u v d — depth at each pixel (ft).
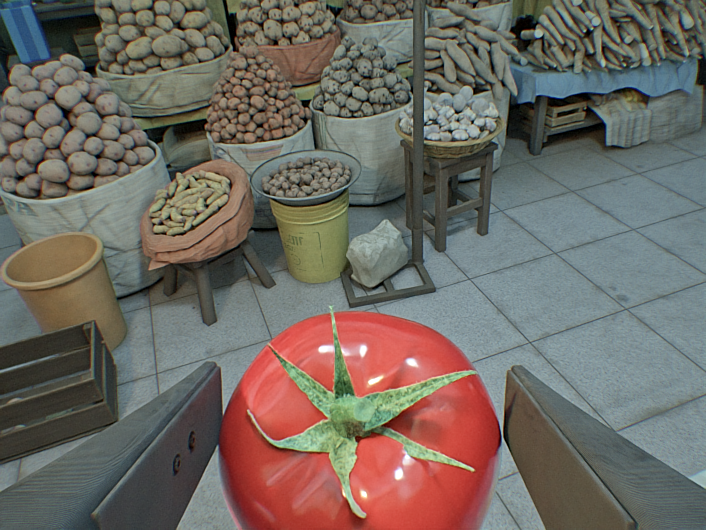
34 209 6.248
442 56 8.173
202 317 6.700
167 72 7.806
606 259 7.175
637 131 9.747
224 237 6.175
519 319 6.348
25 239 6.678
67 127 6.321
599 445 0.323
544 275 6.993
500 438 0.465
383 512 0.394
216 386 0.460
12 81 6.217
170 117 8.387
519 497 4.556
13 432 5.068
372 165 8.233
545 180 9.095
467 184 9.184
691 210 8.001
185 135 9.298
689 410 5.140
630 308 6.362
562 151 9.961
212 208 6.138
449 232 7.998
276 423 0.434
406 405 0.421
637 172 9.086
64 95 6.113
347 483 0.411
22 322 6.997
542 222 8.034
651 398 5.286
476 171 9.028
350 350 0.462
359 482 0.408
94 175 6.687
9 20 10.368
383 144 8.098
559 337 6.059
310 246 6.837
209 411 0.440
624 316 6.259
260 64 7.503
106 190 6.358
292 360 0.454
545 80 8.954
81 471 0.287
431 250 7.649
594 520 0.290
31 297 5.681
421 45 5.736
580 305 6.470
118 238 6.693
